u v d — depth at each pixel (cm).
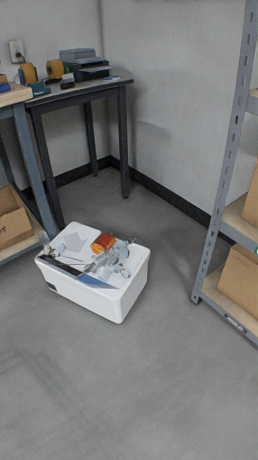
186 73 115.0
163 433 75.7
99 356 98.7
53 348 101.1
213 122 117.2
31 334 105.7
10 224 105.5
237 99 57.2
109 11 131.3
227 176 71.2
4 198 122.3
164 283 125.8
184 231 153.2
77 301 115.4
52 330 107.5
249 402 81.1
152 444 72.9
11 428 75.6
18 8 109.2
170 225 157.6
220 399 83.3
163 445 72.5
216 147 123.0
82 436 75.2
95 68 118.1
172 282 126.0
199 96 116.1
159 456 69.7
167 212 167.0
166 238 149.3
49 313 114.0
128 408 82.9
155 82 133.8
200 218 155.9
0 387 87.1
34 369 93.8
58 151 177.3
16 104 78.4
